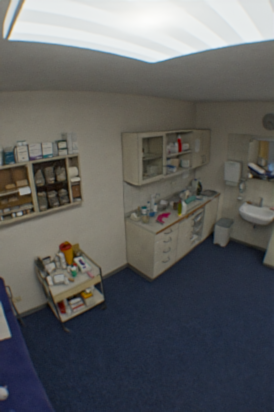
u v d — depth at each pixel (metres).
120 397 1.015
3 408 0.509
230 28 0.434
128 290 2.416
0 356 0.875
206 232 3.387
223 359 1.270
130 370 1.291
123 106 2.434
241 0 0.292
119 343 1.608
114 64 1.136
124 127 2.498
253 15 0.341
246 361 1.176
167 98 2.948
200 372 1.188
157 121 2.886
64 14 0.376
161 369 1.281
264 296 1.940
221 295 2.140
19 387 0.685
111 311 2.057
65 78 1.392
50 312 1.974
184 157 3.206
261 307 1.785
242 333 1.513
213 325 1.712
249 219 2.651
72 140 1.896
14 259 1.774
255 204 2.927
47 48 0.767
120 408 0.910
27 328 1.682
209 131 3.372
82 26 0.452
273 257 2.344
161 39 0.565
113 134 2.404
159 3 0.351
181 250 2.858
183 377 1.167
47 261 1.899
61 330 1.731
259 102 2.617
